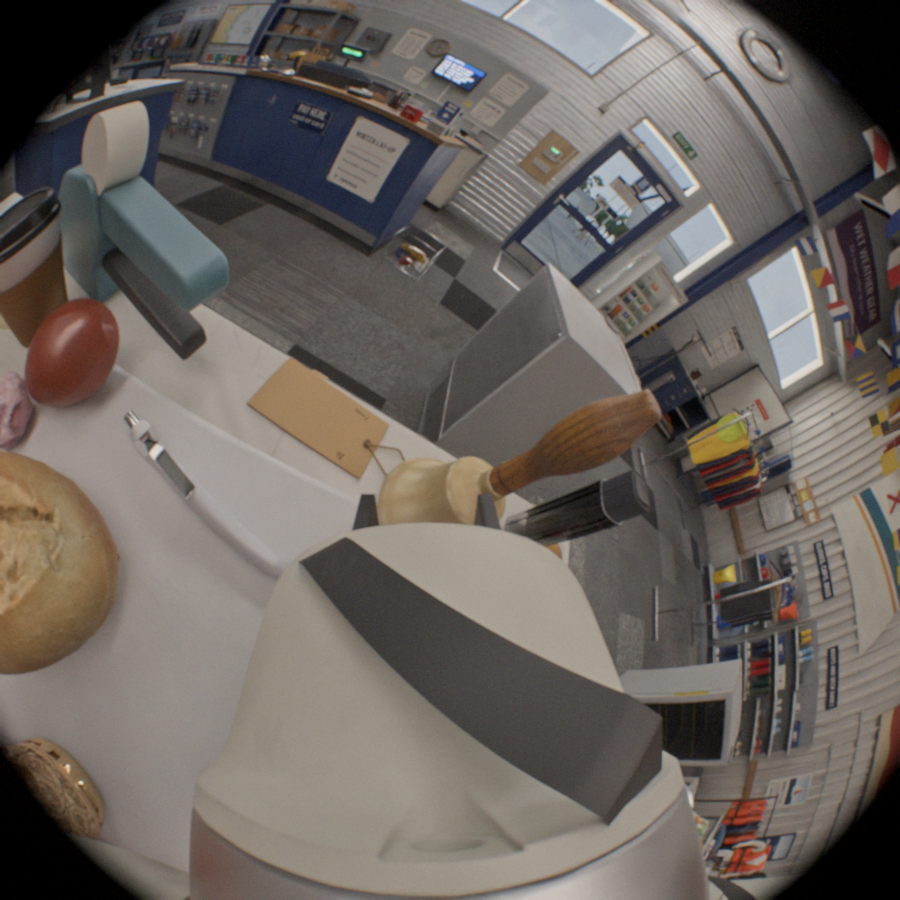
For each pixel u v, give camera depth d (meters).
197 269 0.087
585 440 0.112
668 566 2.659
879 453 1.408
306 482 0.171
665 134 1.483
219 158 1.008
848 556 1.600
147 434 0.108
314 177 1.248
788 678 1.664
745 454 2.183
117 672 0.061
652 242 2.619
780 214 1.424
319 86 0.716
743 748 1.568
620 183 2.207
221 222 1.120
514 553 0.054
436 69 1.417
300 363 0.198
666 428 4.165
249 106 0.731
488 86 1.588
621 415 0.103
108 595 0.064
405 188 1.307
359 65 1.356
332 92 0.765
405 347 1.579
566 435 0.118
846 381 2.090
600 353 0.790
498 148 2.233
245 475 0.150
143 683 0.069
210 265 0.092
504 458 1.182
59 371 0.056
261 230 1.281
